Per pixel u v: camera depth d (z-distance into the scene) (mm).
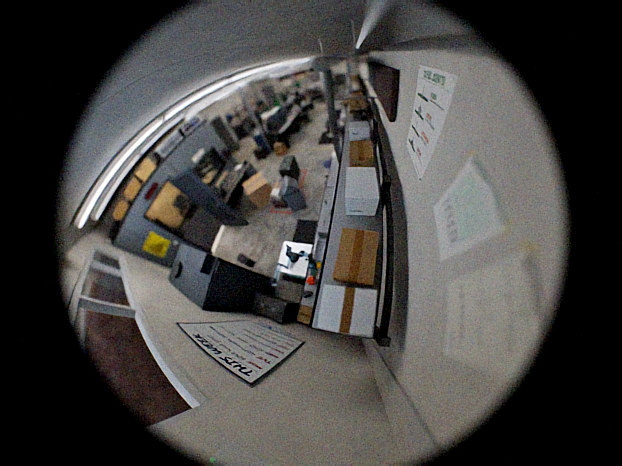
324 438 189
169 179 2040
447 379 152
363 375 672
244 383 418
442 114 286
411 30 88
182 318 765
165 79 254
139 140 571
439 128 328
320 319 543
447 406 99
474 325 156
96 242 697
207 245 3628
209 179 3985
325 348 1154
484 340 114
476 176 204
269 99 8224
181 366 333
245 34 279
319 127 5311
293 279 2624
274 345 966
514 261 100
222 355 568
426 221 500
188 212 4375
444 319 271
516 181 94
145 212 1663
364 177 829
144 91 202
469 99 150
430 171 452
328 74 962
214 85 1042
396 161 962
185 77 390
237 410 245
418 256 549
